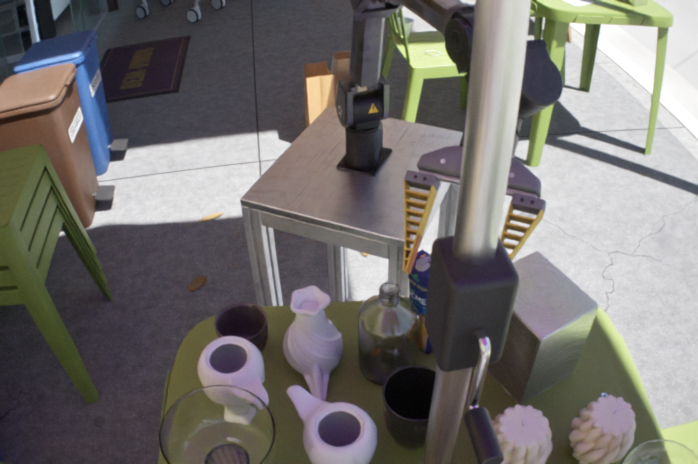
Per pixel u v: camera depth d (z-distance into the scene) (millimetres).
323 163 1189
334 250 1604
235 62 3422
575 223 2201
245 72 3302
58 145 1980
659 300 1867
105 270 2053
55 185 1581
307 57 3435
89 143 2417
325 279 2004
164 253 2121
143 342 1794
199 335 895
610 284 1941
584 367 825
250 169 2527
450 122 2802
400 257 1039
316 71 2565
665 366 1647
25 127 1903
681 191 2356
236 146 2676
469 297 413
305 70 2560
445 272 421
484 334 430
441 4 705
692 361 1648
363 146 1127
